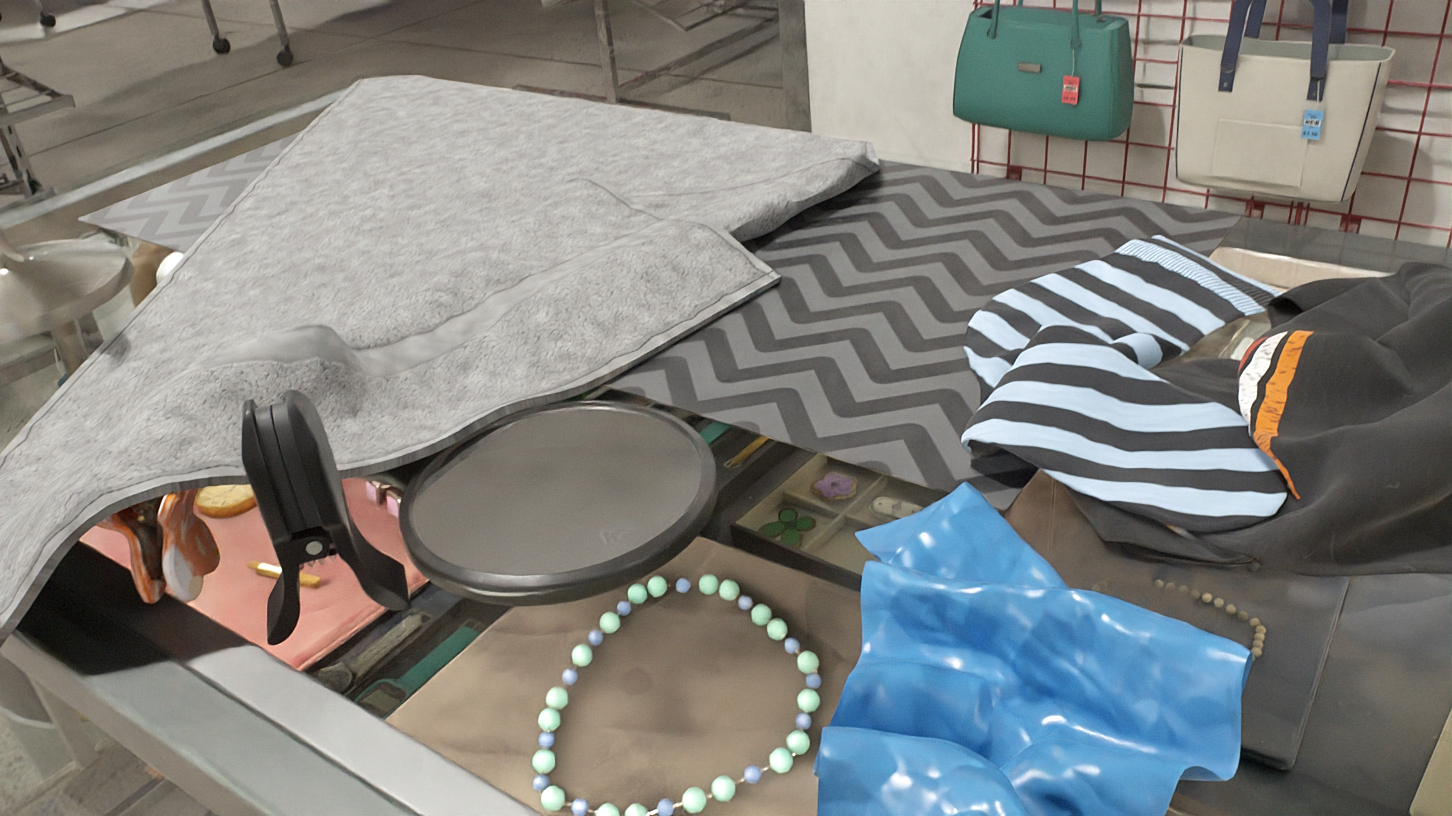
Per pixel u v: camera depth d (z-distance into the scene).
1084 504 0.394
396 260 0.624
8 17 6.356
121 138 4.253
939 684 0.309
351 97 0.900
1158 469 0.405
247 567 0.730
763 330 0.530
